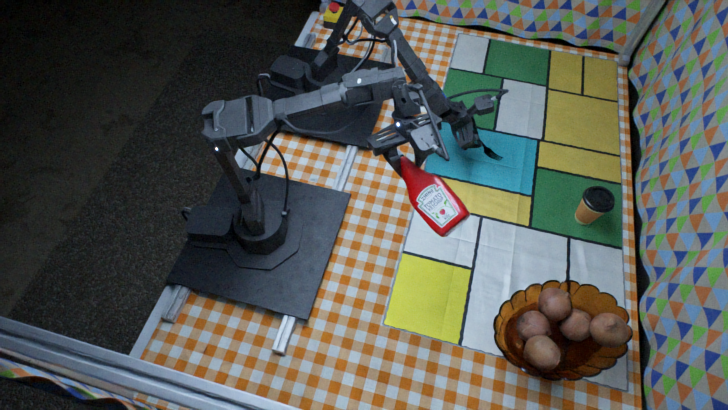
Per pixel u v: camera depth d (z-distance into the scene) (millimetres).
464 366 1061
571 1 1546
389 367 1060
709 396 834
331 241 1193
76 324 1975
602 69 1586
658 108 1340
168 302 1112
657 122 1329
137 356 1077
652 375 1017
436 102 1190
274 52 2898
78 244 2179
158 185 2359
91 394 535
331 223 1222
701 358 875
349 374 1052
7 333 512
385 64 1549
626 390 1033
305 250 1179
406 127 836
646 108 1399
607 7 1518
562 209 1286
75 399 597
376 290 1160
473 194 1313
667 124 1266
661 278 1112
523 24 1636
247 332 1104
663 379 973
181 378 480
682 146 1124
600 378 1046
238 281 1134
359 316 1124
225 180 1296
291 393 1031
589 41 1636
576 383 1041
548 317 1025
